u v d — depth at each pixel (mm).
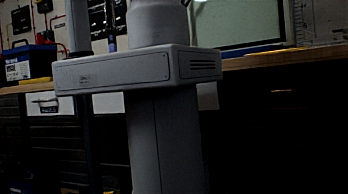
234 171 1755
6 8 2289
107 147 2281
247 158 1712
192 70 673
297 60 809
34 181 1750
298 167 1566
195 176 723
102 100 1213
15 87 1513
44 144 2689
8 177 1873
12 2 2243
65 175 2567
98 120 2310
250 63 877
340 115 1302
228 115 1749
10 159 2999
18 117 2871
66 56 1882
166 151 695
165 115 693
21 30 2189
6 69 1807
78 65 709
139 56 639
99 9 1774
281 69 1357
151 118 696
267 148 1644
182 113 706
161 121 693
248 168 1709
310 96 1359
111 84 674
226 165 1779
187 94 716
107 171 2300
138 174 724
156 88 635
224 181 1793
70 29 772
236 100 1008
